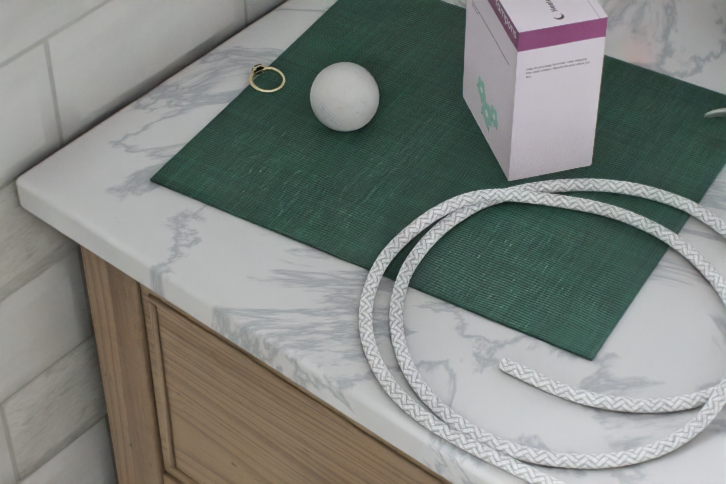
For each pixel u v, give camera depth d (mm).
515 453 765
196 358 945
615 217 881
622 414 789
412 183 907
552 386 793
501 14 865
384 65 984
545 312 835
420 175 912
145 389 1004
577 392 790
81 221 892
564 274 855
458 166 917
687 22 1018
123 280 949
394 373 809
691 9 1028
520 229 880
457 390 801
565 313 835
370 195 900
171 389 986
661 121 945
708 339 824
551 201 887
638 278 853
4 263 950
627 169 915
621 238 874
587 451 773
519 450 765
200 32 995
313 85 925
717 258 866
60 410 1055
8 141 908
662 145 929
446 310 840
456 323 833
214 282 855
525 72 860
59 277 996
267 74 978
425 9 1025
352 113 916
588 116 893
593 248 869
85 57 926
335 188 904
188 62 1002
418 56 990
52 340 1017
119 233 883
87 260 965
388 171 914
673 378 806
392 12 1023
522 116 879
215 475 1008
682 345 821
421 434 782
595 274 855
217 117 950
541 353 818
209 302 847
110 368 1021
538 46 851
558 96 877
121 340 991
